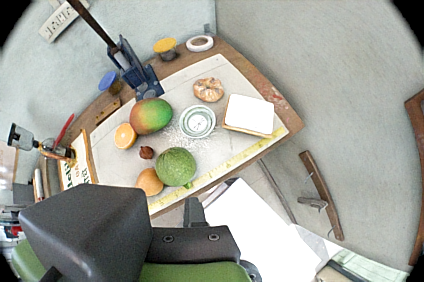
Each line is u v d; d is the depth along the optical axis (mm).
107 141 370
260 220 347
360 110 177
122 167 346
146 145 356
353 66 139
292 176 682
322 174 423
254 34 351
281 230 333
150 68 450
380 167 153
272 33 286
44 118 290
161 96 389
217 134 349
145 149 318
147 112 288
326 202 410
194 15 391
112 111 417
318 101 301
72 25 132
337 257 734
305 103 357
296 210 815
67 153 377
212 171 329
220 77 391
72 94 357
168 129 362
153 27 363
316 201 458
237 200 366
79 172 391
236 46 489
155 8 285
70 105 387
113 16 221
